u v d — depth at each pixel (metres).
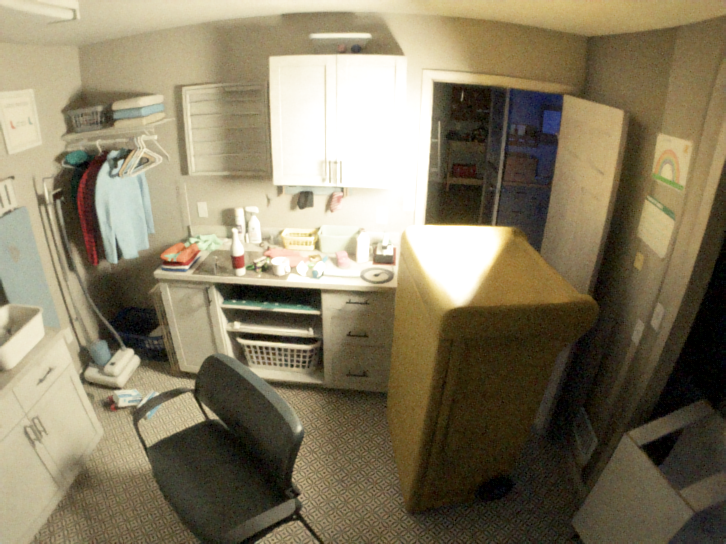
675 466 1.787
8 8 0.980
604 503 1.626
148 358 3.168
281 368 2.964
